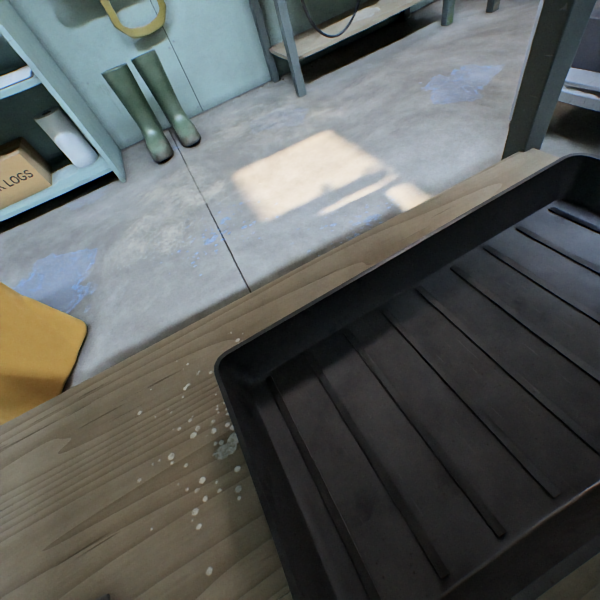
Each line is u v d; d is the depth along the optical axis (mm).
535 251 424
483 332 376
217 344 467
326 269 502
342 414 359
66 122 1431
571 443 295
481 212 422
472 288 415
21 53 1132
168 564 319
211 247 1037
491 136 1022
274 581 291
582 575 251
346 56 1789
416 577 268
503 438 307
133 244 1166
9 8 1265
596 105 793
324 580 273
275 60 1805
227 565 306
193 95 1753
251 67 1779
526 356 348
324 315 405
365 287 409
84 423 443
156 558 325
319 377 392
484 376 347
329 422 359
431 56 1502
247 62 1757
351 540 290
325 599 258
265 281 884
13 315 741
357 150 1170
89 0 1396
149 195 1368
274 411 383
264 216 1066
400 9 1558
